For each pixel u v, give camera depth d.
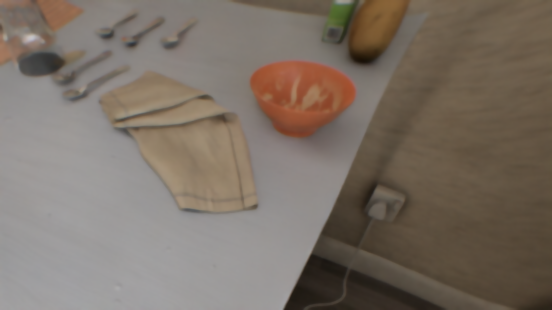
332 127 0.432
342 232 1.126
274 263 0.327
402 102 0.732
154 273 0.325
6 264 0.335
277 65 0.417
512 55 0.653
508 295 0.986
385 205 0.912
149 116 0.423
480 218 0.847
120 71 0.516
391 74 0.497
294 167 0.393
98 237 0.349
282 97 0.436
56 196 0.380
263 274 0.321
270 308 0.303
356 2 0.516
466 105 0.699
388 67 0.506
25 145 0.432
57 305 0.310
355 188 0.972
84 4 0.645
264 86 0.421
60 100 0.485
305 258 0.329
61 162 0.410
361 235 1.096
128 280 0.322
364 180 0.936
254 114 0.448
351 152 0.406
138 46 0.566
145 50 0.557
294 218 0.354
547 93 0.675
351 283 1.188
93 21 0.617
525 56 0.653
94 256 0.337
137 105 0.425
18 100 0.491
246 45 0.557
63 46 0.573
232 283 0.317
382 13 0.477
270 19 0.603
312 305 1.143
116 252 0.339
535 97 0.679
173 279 0.321
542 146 0.720
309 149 0.409
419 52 0.671
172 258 0.333
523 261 0.893
